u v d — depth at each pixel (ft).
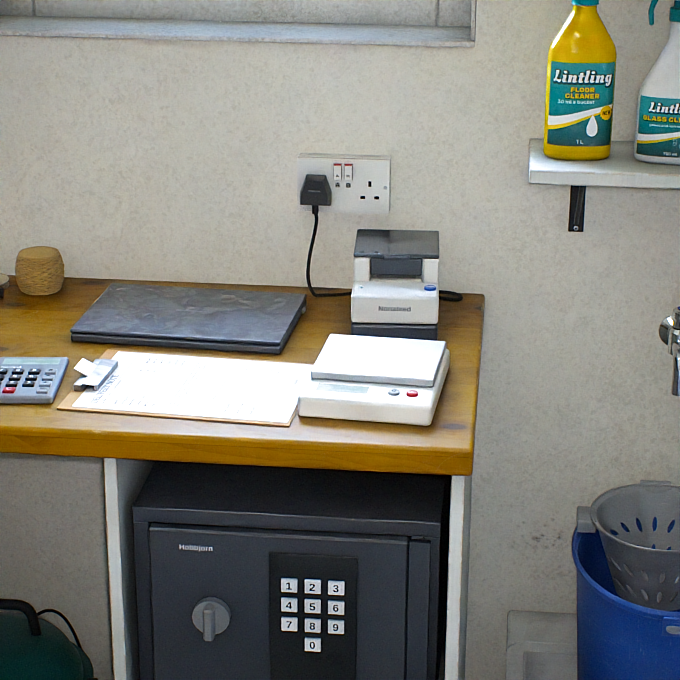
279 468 7.772
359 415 7.207
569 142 8.044
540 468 9.182
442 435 7.090
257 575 7.389
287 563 7.337
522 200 8.658
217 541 7.350
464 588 8.231
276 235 8.867
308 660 7.501
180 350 8.018
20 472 9.533
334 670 7.505
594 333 8.873
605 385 8.971
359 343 7.734
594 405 9.018
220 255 8.940
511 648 9.089
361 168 8.564
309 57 8.511
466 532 8.113
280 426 7.163
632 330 8.845
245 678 7.584
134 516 7.402
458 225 8.742
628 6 8.253
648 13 7.855
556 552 9.353
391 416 7.182
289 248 8.885
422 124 8.572
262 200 8.807
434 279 8.240
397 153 8.640
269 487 7.580
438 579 7.354
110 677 9.957
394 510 7.369
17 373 7.607
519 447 9.151
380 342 7.748
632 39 8.308
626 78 8.379
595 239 8.691
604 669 8.187
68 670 8.965
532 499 9.254
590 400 9.010
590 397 9.004
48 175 8.883
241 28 8.698
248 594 7.428
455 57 8.433
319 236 8.844
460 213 8.718
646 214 8.615
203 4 8.906
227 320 8.222
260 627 7.482
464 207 8.704
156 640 7.563
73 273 9.066
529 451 9.154
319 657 7.489
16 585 9.800
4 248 9.057
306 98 8.588
